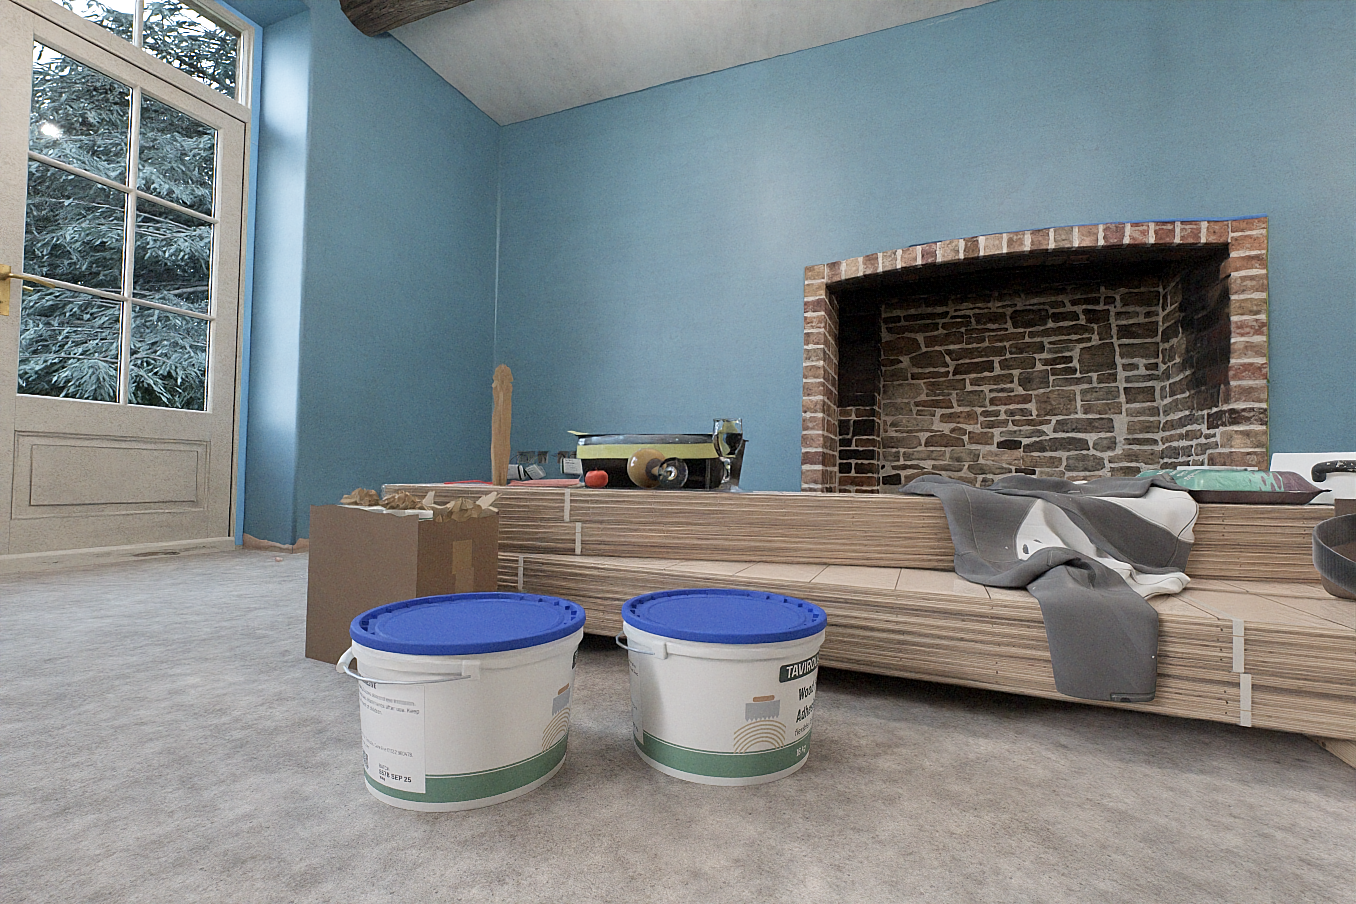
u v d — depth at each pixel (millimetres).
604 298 3670
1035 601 981
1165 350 3151
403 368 3294
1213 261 2639
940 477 1481
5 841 627
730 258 3363
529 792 744
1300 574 1229
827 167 3170
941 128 2959
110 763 794
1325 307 2390
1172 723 1003
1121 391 3286
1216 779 815
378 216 3135
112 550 2393
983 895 577
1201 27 2572
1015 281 3488
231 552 2734
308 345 2788
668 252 3512
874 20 3015
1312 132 2421
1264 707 868
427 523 1133
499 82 3559
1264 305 2444
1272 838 680
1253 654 873
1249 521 1241
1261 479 1355
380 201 3145
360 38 3025
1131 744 918
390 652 693
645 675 815
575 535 1410
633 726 870
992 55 2881
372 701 715
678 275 3483
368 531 1176
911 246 2990
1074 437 3361
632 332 3588
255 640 1366
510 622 818
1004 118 2853
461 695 691
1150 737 945
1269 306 2456
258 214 2894
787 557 1352
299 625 1503
